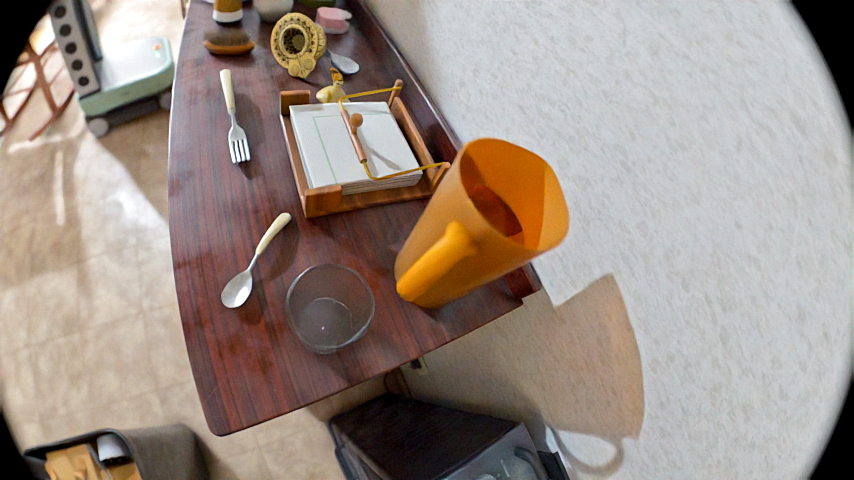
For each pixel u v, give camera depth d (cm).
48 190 79.1
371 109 43.2
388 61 54.9
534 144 36.0
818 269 12.0
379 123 42.4
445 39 43.8
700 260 22.1
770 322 16.4
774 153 14.0
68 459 29.5
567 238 35.5
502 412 57.1
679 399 25.4
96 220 87.9
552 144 33.7
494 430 44.5
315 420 95.1
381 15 58.1
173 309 91.0
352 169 36.8
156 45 104.4
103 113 91.9
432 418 62.6
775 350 15.9
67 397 59.0
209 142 34.7
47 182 79.6
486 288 41.3
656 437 28.1
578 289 35.7
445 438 49.1
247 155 34.9
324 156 36.1
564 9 26.0
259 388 25.9
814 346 12.3
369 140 40.1
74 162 89.7
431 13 44.5
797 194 13.0
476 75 40.8
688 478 23.8
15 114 71.0
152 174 106.4
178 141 32.9
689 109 19.5
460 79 43.9
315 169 34.7
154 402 75.3
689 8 15.6
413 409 75.3
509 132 38.9
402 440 55.4
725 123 17.1
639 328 29.1
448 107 48.4
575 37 26.4
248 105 39.7
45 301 66.1
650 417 28.8
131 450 37.4
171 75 109.1
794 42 8.9
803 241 13.1
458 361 68.1
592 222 31.9
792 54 9.5
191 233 29.3
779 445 14.2
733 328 19.8
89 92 79.5
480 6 35.5
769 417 15.8
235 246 30.8
